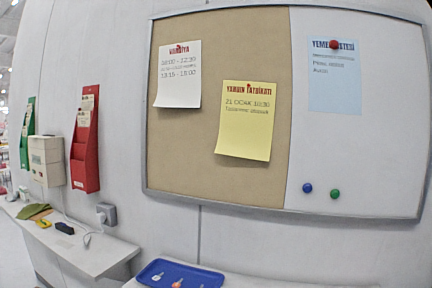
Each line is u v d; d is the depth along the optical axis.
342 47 0.499
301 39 0.540
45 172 0.864
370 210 0.511
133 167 0.800
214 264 0.721
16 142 1.214
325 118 0.543
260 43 0.584
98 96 0.834
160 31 0.693
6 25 8.352
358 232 0.537
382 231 0.506
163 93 0.707
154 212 0.787
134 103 0.771
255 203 0.637
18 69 1.157
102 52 0.813
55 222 0.917
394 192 0.478
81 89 0.875
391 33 0.429
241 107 0.623
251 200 0.641
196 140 0.685
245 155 0.620
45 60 0.993
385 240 0.501
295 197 0.593
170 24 0.678
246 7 0.582
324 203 0.563
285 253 0.627
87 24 0.842
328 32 0.508
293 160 0.587
